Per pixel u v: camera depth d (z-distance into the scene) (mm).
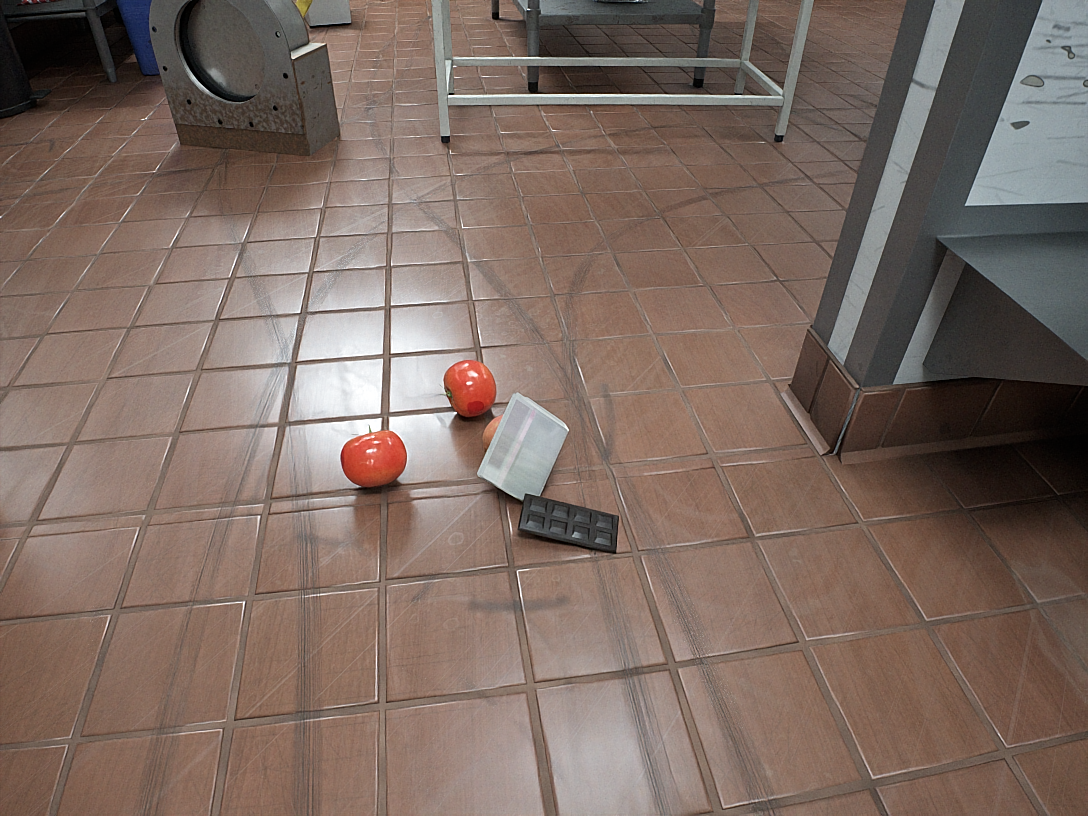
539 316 1339
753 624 829
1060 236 844
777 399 1158
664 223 1666
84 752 693
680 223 1663
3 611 817
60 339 1261
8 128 2187
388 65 2743
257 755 699
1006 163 780
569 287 1424
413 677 771
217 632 808
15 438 1056
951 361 906
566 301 1383
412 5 3727
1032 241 830
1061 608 846
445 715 738
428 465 1028
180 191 1781
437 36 1870
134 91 2484
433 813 661
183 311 1338
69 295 1385
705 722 736
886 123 856
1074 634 817
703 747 716
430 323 1316
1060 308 709
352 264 1486
